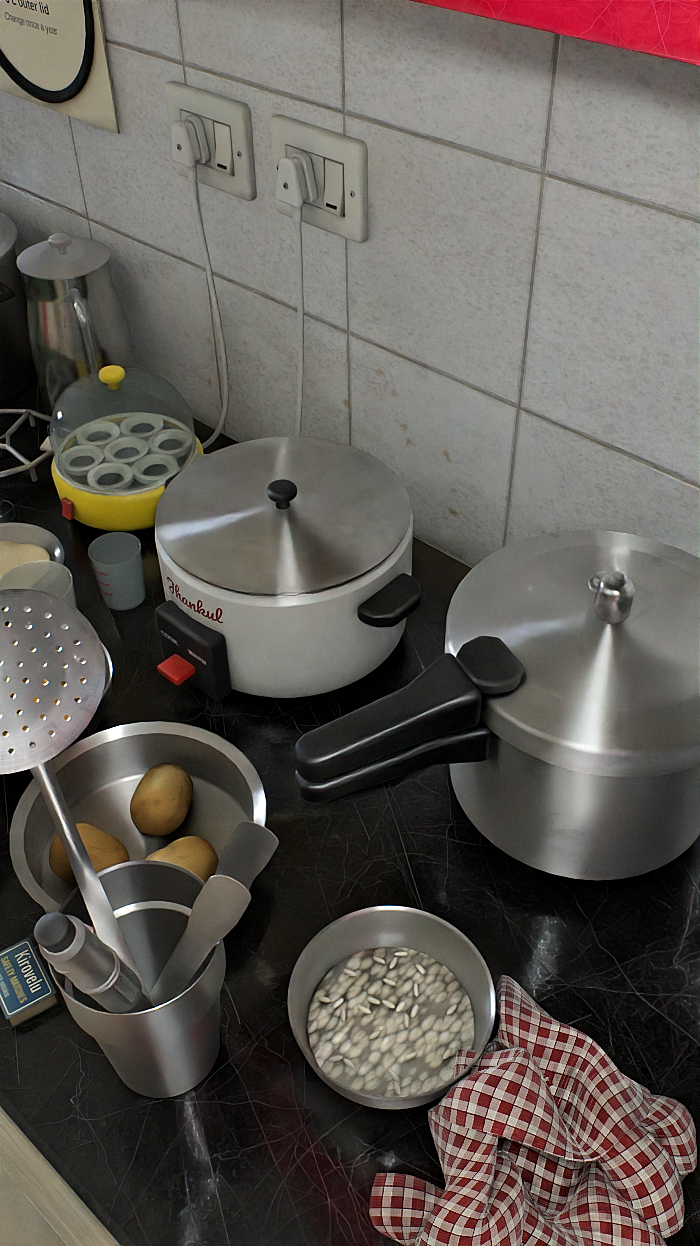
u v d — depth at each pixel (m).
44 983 0.762
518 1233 0.622
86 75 1.091
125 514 1.110
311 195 0.955
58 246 1.168
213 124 1.006
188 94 1.006
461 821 0.874
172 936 0.723
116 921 0.676
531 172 0.812
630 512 0.921
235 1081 0.724
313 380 1.116
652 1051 0.735
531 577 0.793
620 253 0.797
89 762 0.875
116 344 1.227
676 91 0.706
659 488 0.886
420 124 0.857
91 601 1.070
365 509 0.931
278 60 0.922
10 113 1.234
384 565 0.896
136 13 1.009
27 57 1.146
